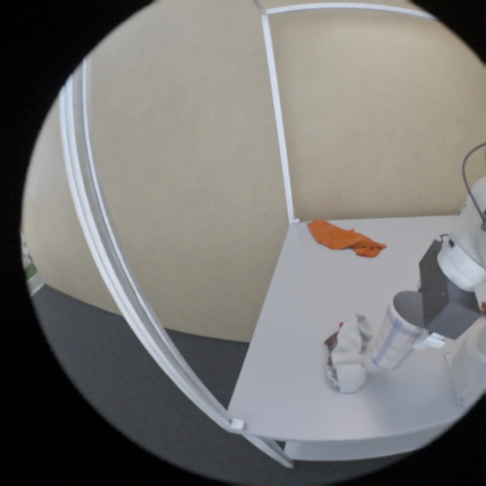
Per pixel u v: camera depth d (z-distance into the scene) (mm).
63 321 1587
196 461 651
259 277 1227
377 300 505
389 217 973
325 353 396
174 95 880
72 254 1587
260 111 874
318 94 808
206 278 1300
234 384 1185
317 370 363
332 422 259
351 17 618
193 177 1046
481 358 212
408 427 210
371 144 858
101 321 1686
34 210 1533
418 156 835
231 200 1065
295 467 643
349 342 366
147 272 1392
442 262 215
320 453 579
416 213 941
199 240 1193
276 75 747
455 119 719
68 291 2007
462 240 187
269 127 898
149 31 717
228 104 877
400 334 246
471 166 786
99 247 121
